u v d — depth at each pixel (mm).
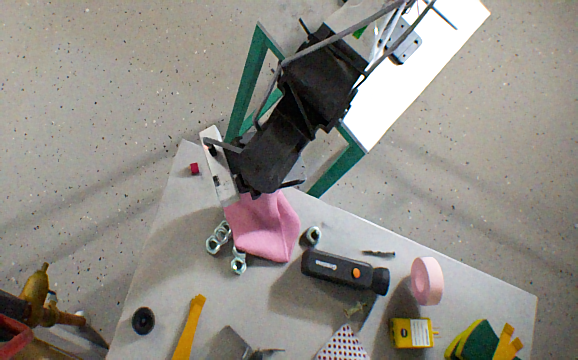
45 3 2009
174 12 2046
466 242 1895
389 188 1926
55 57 1952
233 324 884
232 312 889
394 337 881
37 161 1841
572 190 1987
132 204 1828
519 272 1882
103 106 1917
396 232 1883
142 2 2046
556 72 2122
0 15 1979
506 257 1893
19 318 878
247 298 897
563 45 2160
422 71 1058
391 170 1946
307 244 932
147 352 860
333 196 1899
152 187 1851
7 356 582
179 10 2050
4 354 573
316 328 894
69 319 1432
